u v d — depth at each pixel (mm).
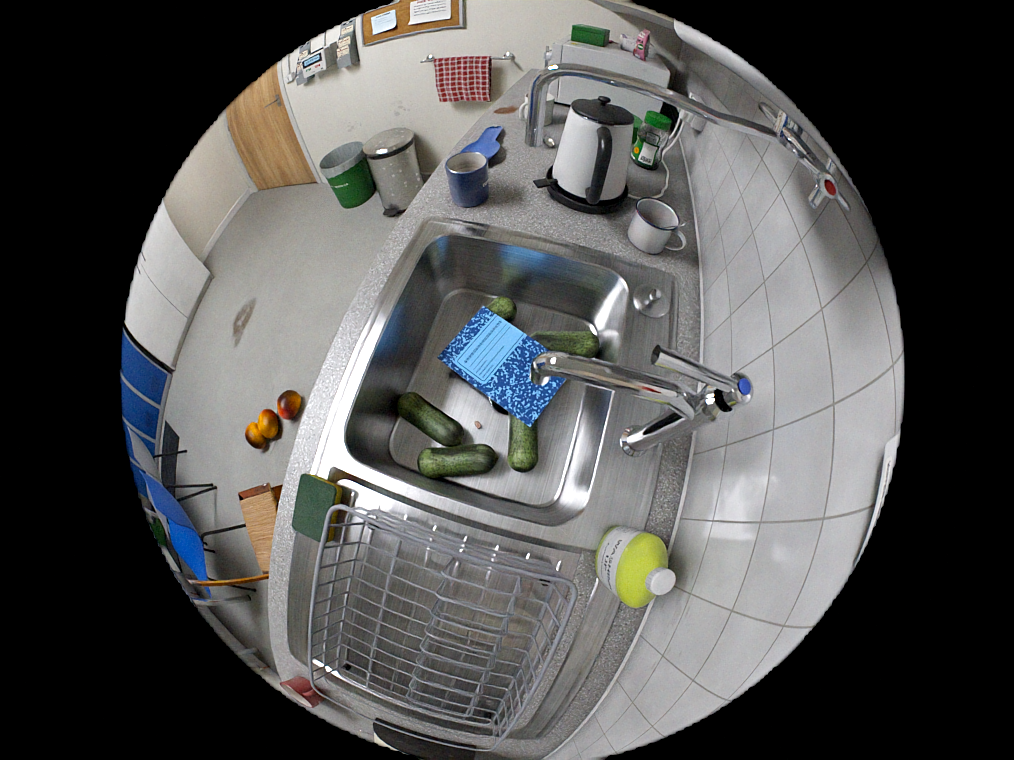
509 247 589
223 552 1088
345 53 768
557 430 647
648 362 509
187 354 1491
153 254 790
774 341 302
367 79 1062
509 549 424
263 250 1750
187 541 701
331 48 675
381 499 442
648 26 504
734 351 402
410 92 1188
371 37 710
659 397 265
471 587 404
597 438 496
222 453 1293
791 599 131
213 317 1582
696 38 73
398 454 627
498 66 995
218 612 863
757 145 306
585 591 398
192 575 919
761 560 210
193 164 900
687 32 78
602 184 488
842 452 150
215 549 1082
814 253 216
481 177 550
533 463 583
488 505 473
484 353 641
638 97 670
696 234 611
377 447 576
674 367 217
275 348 1500
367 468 451
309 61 685
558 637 275
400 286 549
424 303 648
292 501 428
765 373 312
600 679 337
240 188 1863
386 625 353
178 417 1335
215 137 977
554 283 648
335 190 1649
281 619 345
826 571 104
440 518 437
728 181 446
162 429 1288
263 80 661
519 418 601
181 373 1442
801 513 182
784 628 110
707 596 267
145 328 946
